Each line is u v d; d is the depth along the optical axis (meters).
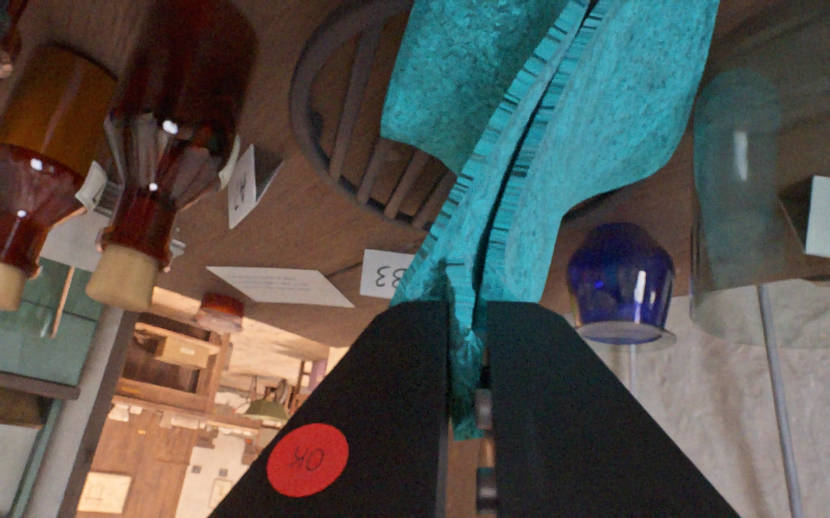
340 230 0.374
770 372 1.166
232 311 0.595
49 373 1.332
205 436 10.139
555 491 0.060
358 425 0.072
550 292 0.418
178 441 4.328
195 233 0.428
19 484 1.559
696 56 0.167
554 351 0.083
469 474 1.779
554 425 0.069
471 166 0.105
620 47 0.147
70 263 0.458
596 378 0.077
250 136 0.278
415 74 0.179
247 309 0.644
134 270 0.164
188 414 4.156
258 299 0.585
